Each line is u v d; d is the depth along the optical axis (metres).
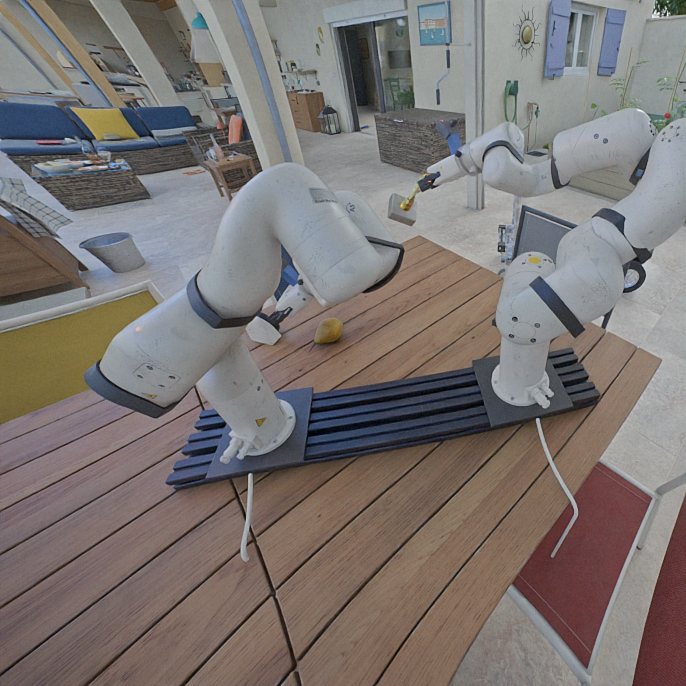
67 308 0.878
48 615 0.489
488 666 0.898
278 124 2.553
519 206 2.033
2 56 11.041
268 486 0.600
